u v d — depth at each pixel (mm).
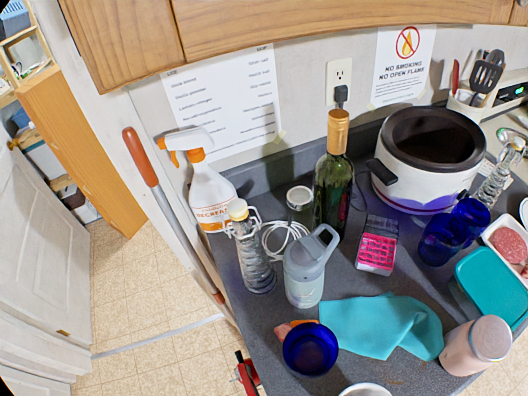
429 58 630
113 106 407
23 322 836
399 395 358
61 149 1158
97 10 106
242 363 589
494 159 707
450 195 532
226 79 480
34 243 1115
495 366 967
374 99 660
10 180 1057
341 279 522
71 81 349
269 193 701
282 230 619
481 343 293
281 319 480
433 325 420
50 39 291
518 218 552
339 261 550
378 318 446
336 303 488
